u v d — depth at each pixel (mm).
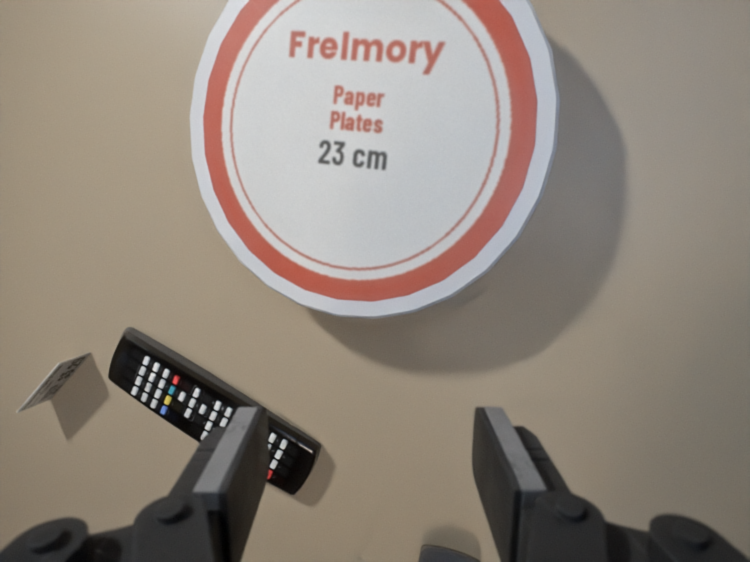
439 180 281
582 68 294
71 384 436
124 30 370
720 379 299
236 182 315
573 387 322
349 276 304
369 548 381
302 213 306
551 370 325
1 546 491
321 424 376
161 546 80
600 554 79
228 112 309
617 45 287
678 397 307
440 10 267
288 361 376
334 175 297
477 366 337
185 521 86
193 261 385
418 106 278
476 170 275
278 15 291
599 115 295
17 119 409
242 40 300
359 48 282
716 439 305
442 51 270
